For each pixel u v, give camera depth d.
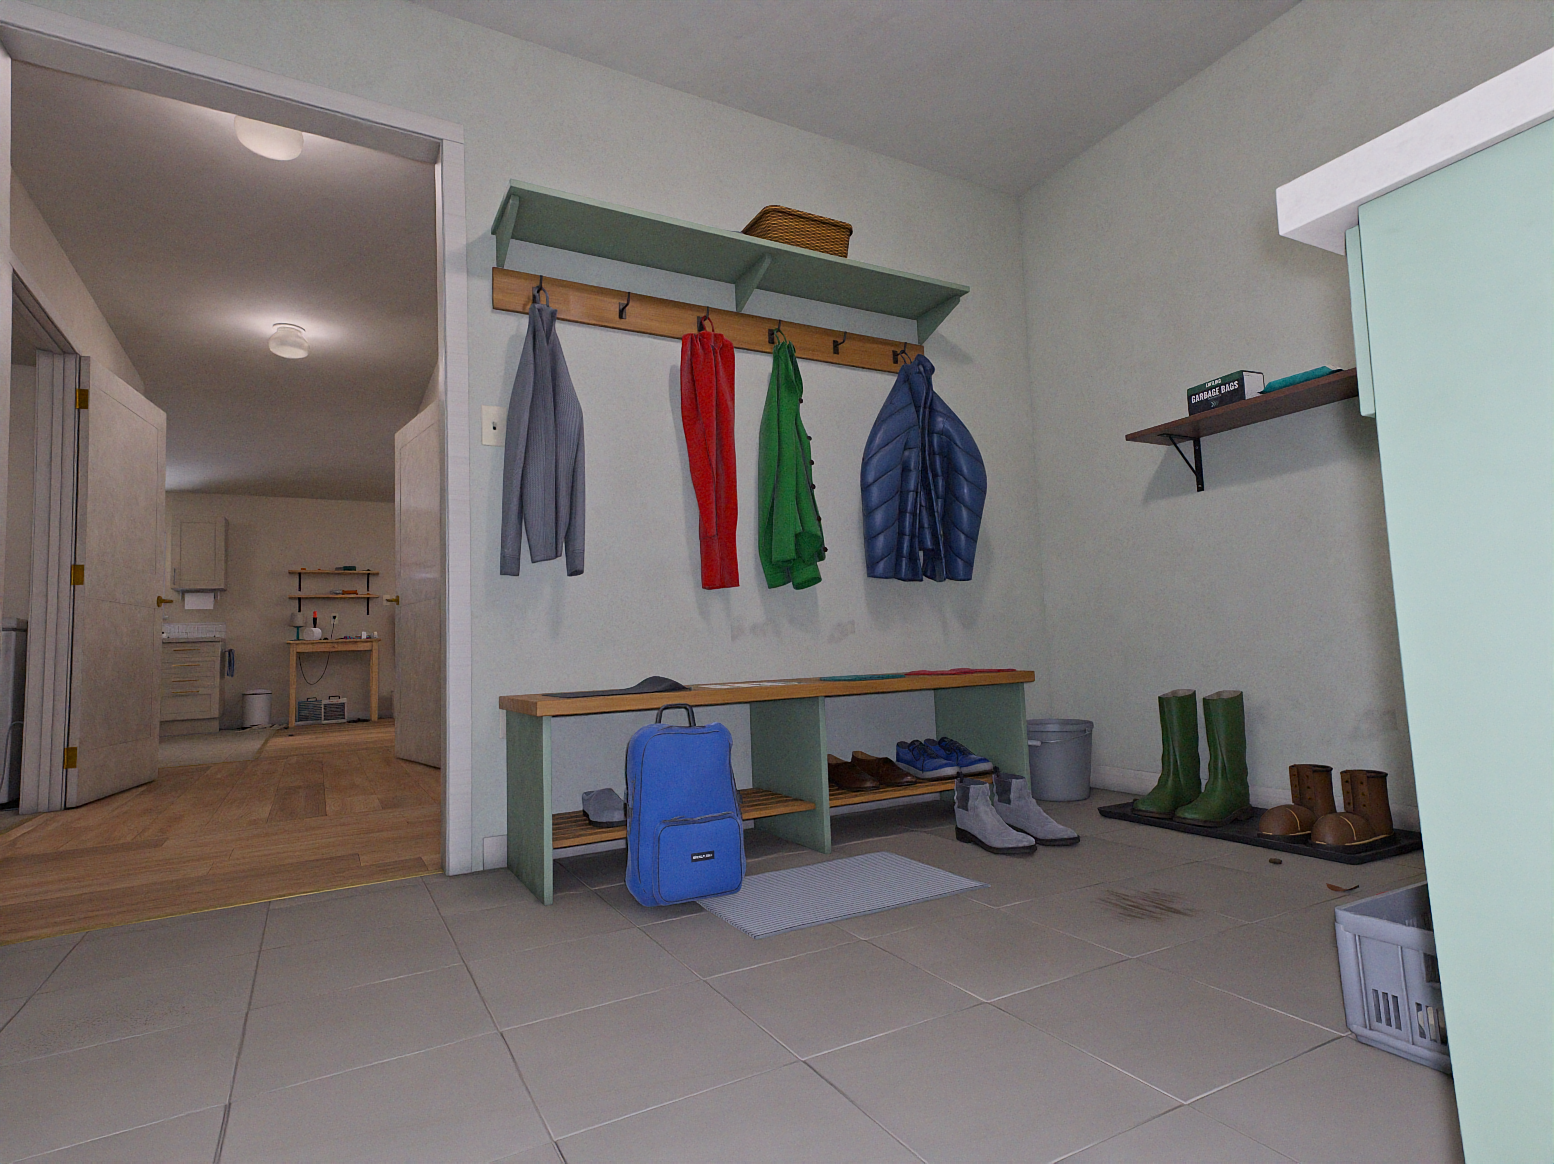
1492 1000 0.554
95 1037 1.330
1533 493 0.536
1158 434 2.688
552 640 2.386
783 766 2.453
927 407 2.916
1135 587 2.972
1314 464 2.453
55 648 3.709
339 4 2.279
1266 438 2.574
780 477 2.628
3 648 3.811
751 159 2.866
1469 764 0.563
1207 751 2.734
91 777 3.827
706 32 2.509
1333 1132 0.946
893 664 2.955
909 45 2.597
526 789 2.060
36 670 3.678
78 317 3.897
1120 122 3.029
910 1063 1.116
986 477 2.941
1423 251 0.589
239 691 8.572
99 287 4.029
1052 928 1.615
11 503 4.906
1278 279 2.551
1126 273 3.020
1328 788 2.275
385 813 3.180
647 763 1.846
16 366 4.977
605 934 1.676
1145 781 2.922
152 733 4.488
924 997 1.319
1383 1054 1.113
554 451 2.264
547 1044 1.214
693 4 2.403
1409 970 1.093
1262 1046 1.138
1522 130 0.545
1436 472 0.580
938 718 2.987
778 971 1.446
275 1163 0.964
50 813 3.604
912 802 2.925
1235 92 2.682
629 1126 0.996
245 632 8.643
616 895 1.945
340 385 5.478
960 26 2.530
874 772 2.613
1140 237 2.972
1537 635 0.534
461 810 2.219
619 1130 0.989
